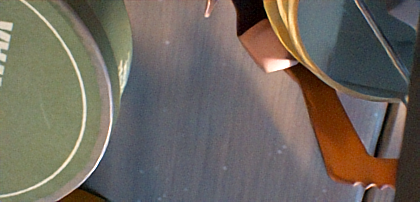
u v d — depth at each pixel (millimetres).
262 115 347
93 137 311
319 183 361
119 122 359
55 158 318
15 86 304
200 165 364
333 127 293
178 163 365
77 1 291
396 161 281
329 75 267
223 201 373
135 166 369
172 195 375
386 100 270
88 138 311
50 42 293
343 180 272
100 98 302
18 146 318
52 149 316
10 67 300
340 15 257
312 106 299
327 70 266
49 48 294
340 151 284
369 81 266
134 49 340
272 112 346
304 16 258
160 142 361
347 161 280
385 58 262
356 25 257
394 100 270
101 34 297
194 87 345
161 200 377
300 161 357
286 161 357
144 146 363
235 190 369
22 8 287
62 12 286
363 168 278
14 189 329
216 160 362
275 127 350
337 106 304
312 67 268
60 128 311
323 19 258
